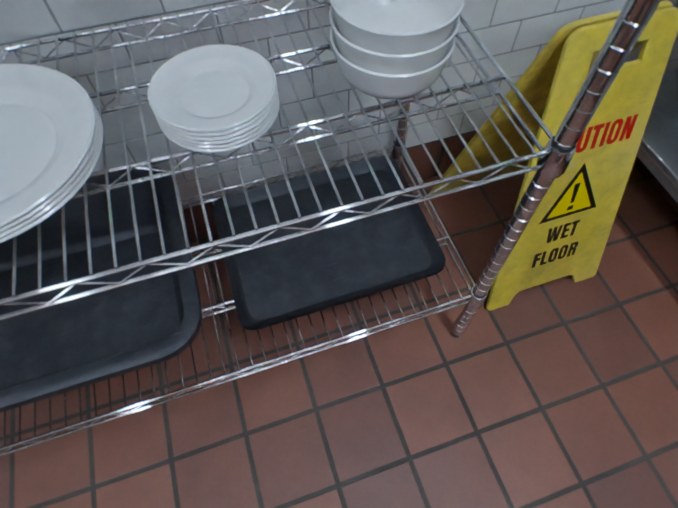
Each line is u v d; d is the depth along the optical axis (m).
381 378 1.037
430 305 1.128
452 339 1.085
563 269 1.100
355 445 0.967
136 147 0.912
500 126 0.966
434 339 1.084
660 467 0.949
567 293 1.147
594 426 0.989
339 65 0.565
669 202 1.290
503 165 0.551
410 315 0.882
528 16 0.966
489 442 0.971
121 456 0.954
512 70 1.081
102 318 0.869
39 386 0.679
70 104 0.537
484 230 1.240
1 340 0.846
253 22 0.782
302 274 0.906
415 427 0.985
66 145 0.508
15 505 0.908
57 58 0.638
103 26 0.710
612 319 1.112
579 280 1.156
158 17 0.691
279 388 1.025
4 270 0.918
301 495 0.920
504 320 1.109
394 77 0.526
